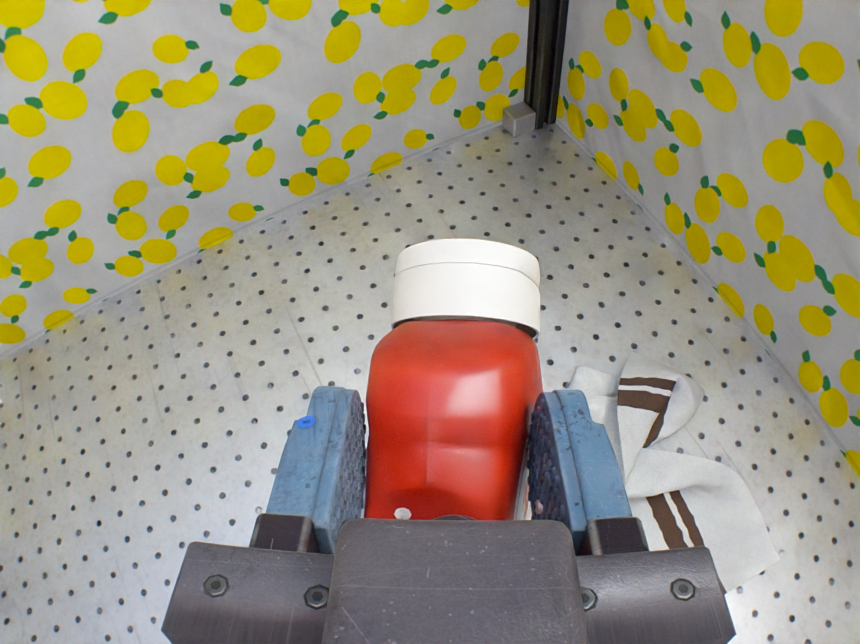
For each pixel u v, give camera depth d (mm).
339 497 117
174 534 418
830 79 294
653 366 461
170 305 538
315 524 104
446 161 620
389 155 604
